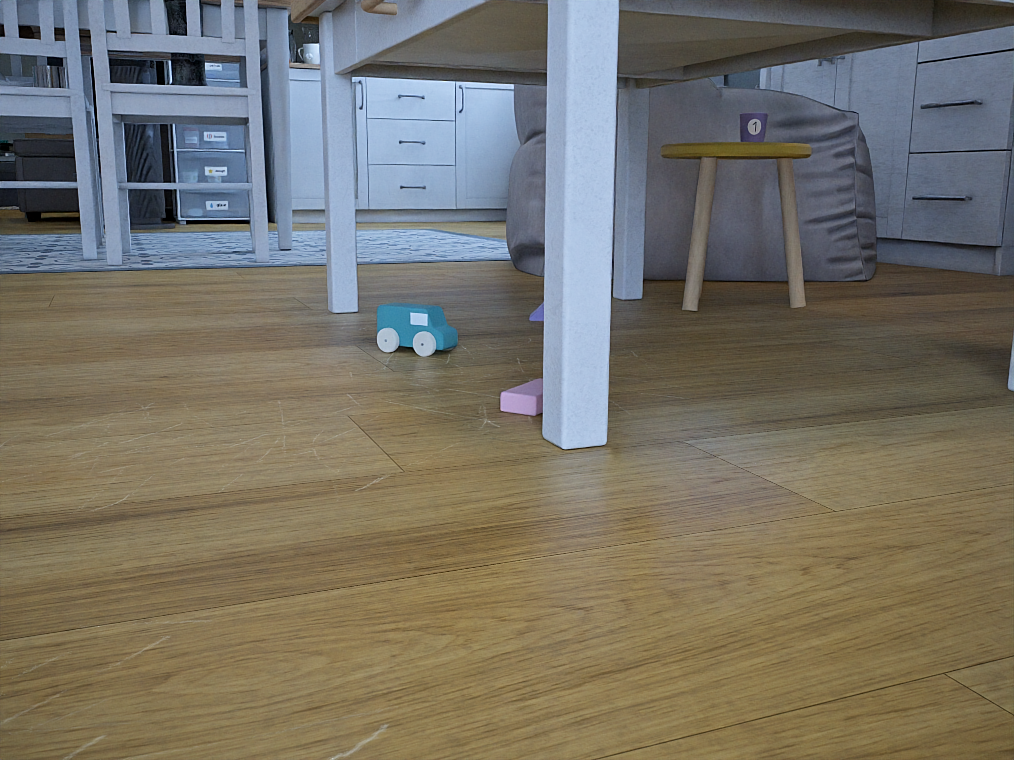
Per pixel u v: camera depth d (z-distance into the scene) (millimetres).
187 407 930
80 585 521
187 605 497
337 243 1571
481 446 799
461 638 463
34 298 1775
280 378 1070
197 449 785
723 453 783
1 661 438
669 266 2137
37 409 919
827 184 2104
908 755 370
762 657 446
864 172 2189
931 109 2464
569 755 369
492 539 591
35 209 4933
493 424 872
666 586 524
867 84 2674
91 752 369
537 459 763
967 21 1056
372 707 402
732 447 801
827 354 1241
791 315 1607
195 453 774
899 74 2564
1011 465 754
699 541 590
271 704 404
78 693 411
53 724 388
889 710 402
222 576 534
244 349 1252
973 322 1538
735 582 530
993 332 1435
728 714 398
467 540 590
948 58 2408
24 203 4909
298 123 4884
